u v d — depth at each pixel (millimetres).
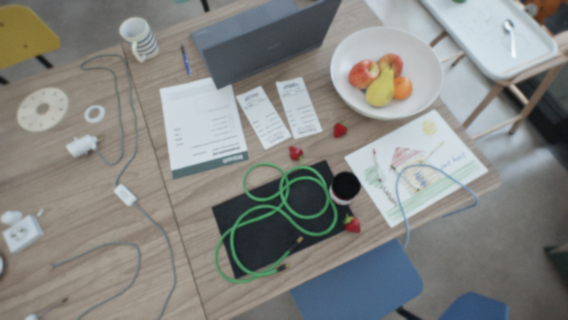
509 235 1404
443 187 741
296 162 782
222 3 2031
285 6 968
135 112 860
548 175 1501
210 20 977
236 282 675
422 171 758
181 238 724
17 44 1050
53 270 708
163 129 835
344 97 737
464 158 766
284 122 827
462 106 1665
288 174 767
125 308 671
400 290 927
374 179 756
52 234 739
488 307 632
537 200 1458
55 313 673
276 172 774
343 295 929
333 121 822
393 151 782
